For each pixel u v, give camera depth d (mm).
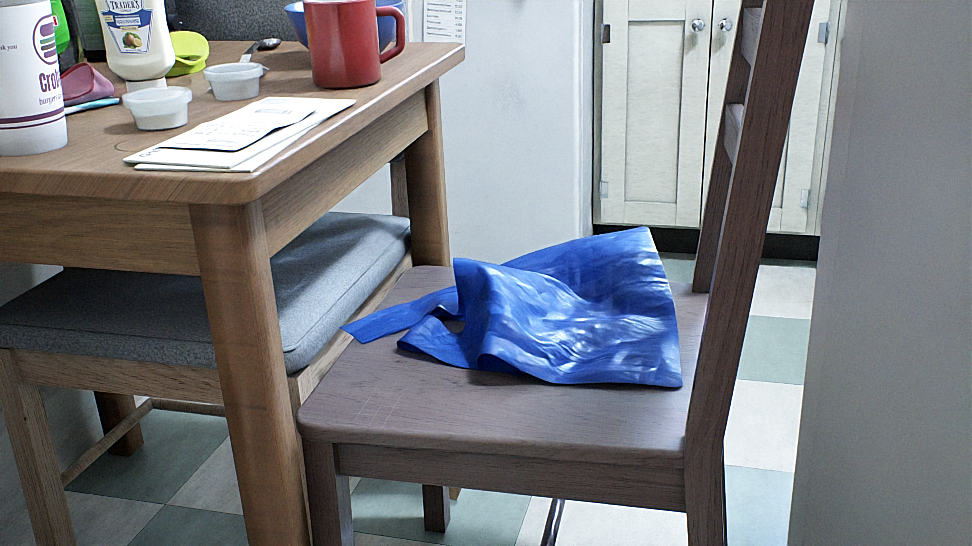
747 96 732
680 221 2352
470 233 2295
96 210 831
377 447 952
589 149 2312
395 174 1418
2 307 1176
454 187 2257
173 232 818
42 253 867
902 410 983
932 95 866
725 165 1117
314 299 1146
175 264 832
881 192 935
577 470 906
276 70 1159
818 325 1045
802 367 1896
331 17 1000
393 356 1063
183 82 1109
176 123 894
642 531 1446
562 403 953
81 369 1158
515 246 2277
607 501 913
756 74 712
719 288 788
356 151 1046
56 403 1621
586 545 1422
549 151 2156
